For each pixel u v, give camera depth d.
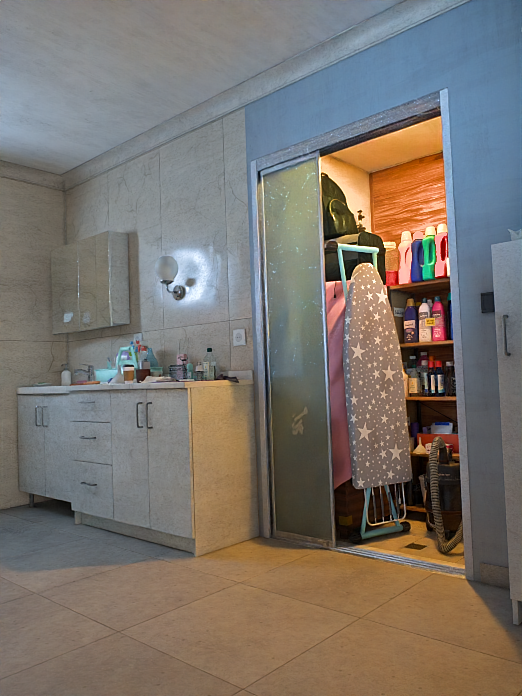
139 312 3.950
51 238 4.526
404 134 3.404
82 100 3.345
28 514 3.921
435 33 2.533
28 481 4.058
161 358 3.783
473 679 1.621
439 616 2.051
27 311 4.346
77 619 2.138
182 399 2.899
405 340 3.494
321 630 1.975
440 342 3.294
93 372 4.198
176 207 3.702
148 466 3.081
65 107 3.421
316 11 2.602
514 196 2.300
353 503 3.107
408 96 2.618
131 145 3.969
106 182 4.242
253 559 2.780
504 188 2.327
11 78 3.072
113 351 4.150
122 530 3.324
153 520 3.043
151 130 3.764
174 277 3.604
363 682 1.629
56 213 4.570
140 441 3.127
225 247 3.398
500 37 2.344
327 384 2.915
